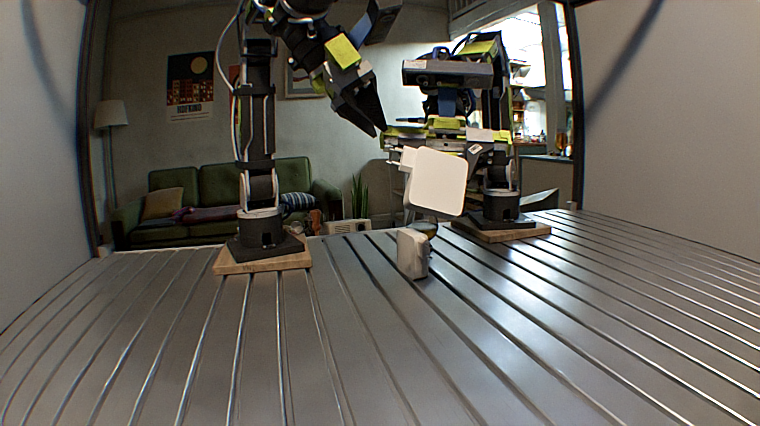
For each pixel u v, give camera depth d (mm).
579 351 335
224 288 547
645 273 502
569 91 4154
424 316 454
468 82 446
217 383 303
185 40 2827
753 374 161
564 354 331
